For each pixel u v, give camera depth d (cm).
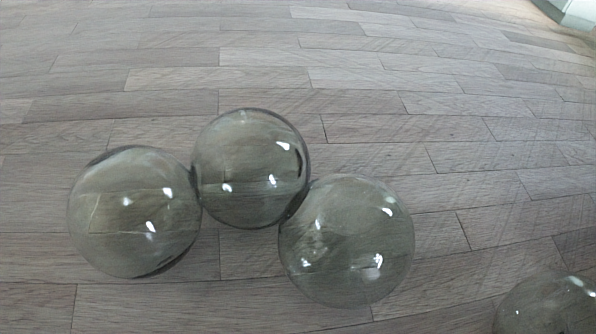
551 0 114.5
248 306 37.5
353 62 71.6
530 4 125.6
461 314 39.2
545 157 60.8
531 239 47.7
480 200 51.6
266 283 39.6
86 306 34.5
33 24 70.1
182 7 79.6
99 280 36.7
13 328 31.1
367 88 66.2
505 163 57.9
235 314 36.7
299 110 59.5
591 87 85.6
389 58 74.8
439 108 65.4
